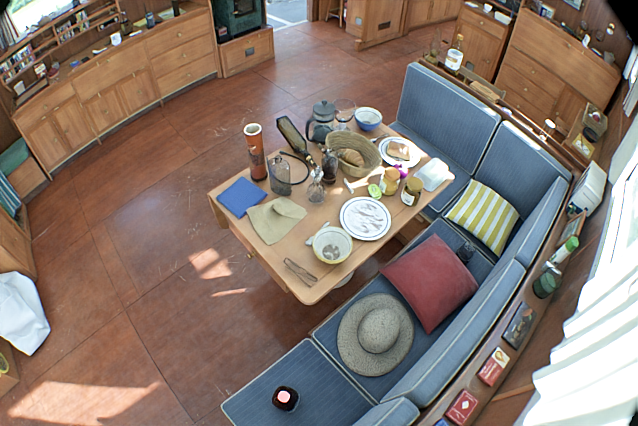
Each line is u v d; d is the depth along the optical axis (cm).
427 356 107.9
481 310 92.2
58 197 226.5
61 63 209.8
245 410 114.4
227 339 172.7
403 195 129.7
